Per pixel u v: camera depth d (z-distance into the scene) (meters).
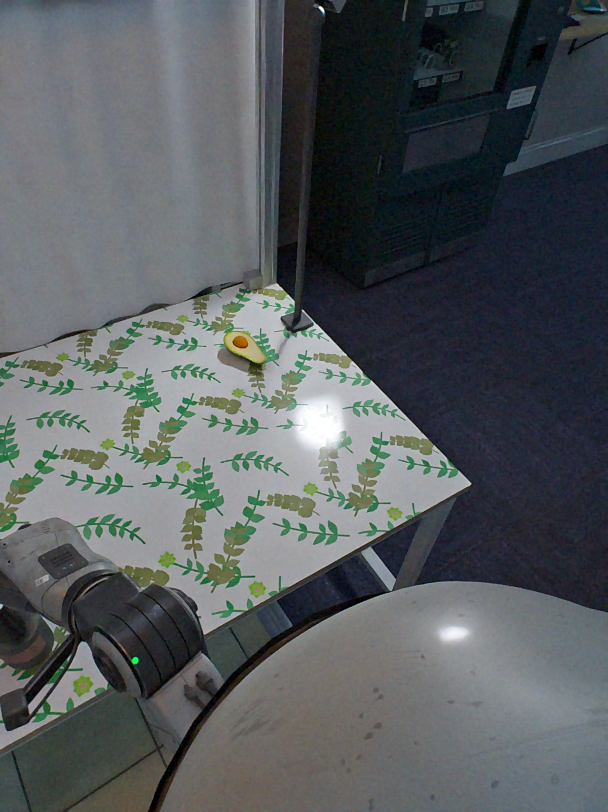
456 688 0.087
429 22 2.446
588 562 1.826
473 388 2.330
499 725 0.079
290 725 0.093
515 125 2.458
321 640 0.111
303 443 1.126
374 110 2.154
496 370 2.411
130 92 1.031
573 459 2.109
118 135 1.076
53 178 1.050
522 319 2.657
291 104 2.468
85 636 0.484
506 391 2.330
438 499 1.055
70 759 1.386
